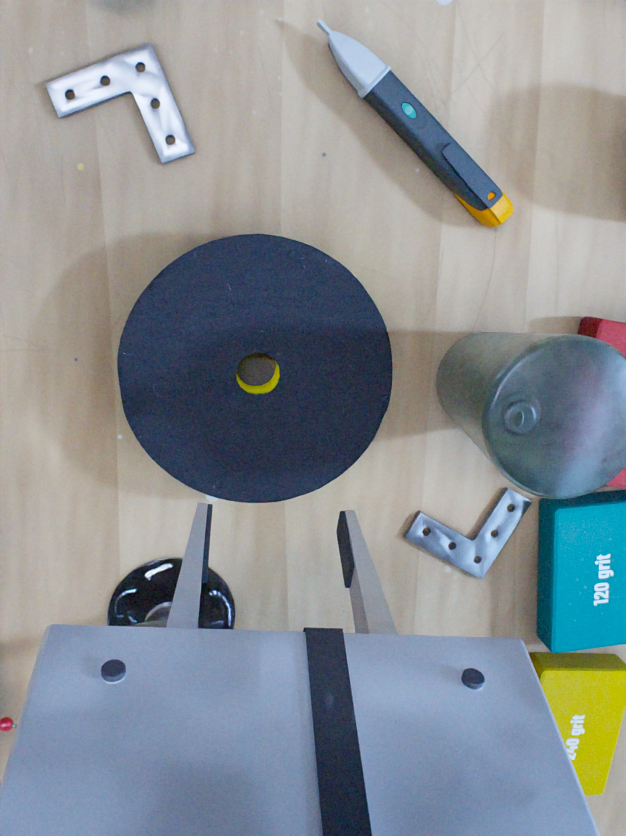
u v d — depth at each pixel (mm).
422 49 410
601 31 421
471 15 409
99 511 439
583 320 449
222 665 189
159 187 407
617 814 539
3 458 425
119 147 400
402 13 405
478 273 440
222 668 188
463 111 420
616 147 436
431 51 411
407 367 446
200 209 412
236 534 453
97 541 443
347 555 269
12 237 402
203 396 402
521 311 449
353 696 186
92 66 386
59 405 423
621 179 440
